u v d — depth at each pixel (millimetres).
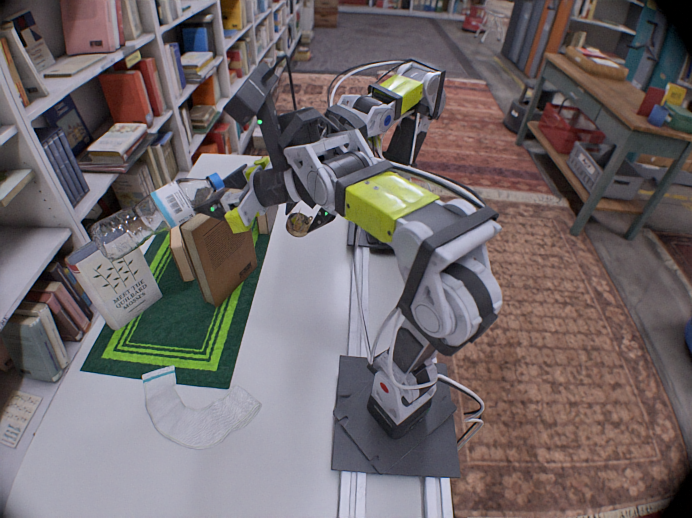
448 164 2693
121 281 715
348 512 511
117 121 1363
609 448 1263
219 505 544
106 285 689
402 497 561
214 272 753
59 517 505
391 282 888
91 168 1154
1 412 857
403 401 504
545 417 1363
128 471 570
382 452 561
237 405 657
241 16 2373
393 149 835
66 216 933
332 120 606
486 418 1364
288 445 616
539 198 2430
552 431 1322
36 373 915
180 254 808
